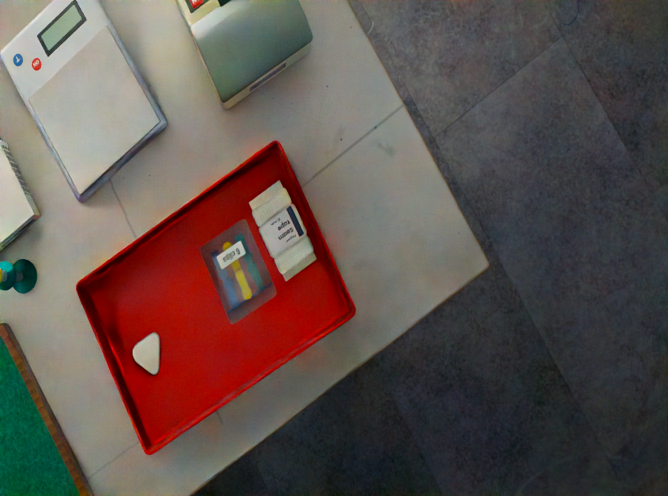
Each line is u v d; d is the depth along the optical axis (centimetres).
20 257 128.5
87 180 123.5
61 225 127.6
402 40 206.9
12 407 127.0
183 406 123.1
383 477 203.5
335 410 206.0
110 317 125.5
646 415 194.2
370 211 120.0
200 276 123.5
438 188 118.6
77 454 125.8
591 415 196.2
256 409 121.6
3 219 125.0
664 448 193.3
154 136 125.0
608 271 196.8
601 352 196.4
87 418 125.8
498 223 201.4
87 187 123.5
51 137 124.7
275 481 207.7
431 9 206.0
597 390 196.2
